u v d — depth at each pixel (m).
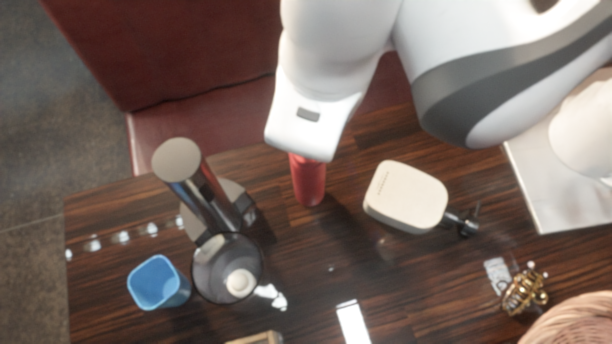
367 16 0.255
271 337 0.547
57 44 1.840
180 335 0.617
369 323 0.616
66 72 1.775
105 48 0.919
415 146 0.734
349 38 0.269
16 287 1.407
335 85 0.322
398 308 0.624
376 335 0.609
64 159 1.603
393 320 0.617
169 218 0.693
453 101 0.252
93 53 0.921
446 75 0.254
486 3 0.250
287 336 0.612
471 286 0.634
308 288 0.640
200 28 0.956
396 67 1.179
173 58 0.998
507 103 0.243
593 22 0.212
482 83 0.239
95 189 0.718
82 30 0.867
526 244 0.658
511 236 0.663
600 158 0.649
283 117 0.339
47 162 1.600
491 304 0.622
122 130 1.648
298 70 0.322
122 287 0.648
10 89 1.747
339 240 0.669
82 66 1.785
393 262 0.652
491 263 0.647
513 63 0.231
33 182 1.566
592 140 0.640
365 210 0.685
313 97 0.338
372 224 0.678
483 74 0.238
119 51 0.937
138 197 0.710
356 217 0.684
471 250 0.656
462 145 0.282
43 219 1.505
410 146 0.734
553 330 0.491
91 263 0.665
